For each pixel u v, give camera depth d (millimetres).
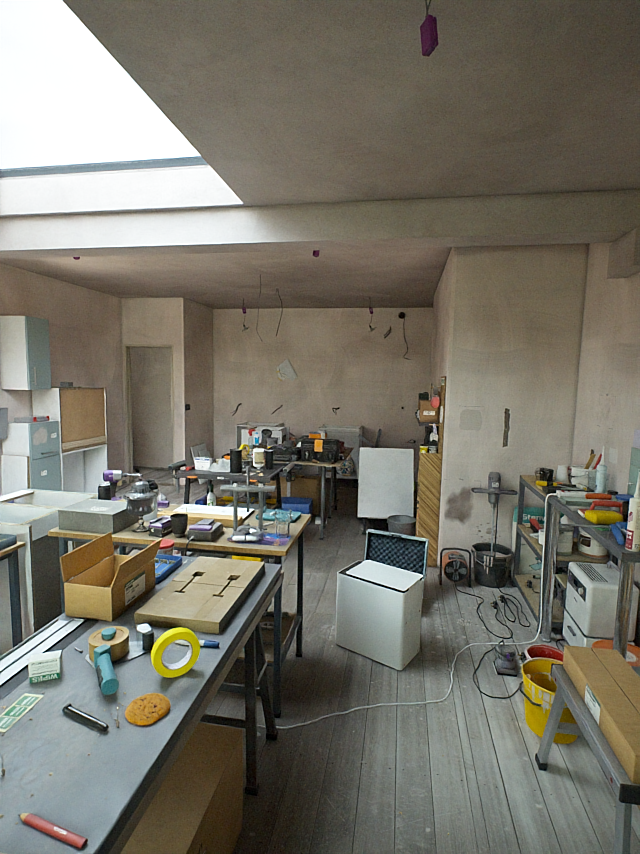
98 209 3087
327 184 2603
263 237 2969
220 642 1384
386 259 4192
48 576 2379
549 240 2815
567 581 2815
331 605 3284
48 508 2472
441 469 3889
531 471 3744
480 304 3678
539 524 3675
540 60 1569
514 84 1698
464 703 2310
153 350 7696
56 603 2443
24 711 1082
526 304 3621
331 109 1879
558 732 1854
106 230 3145
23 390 4962
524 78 1663
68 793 875
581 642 2576
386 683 2451
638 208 2594
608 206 2618
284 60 1595
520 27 1425
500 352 3690
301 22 1423
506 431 3744
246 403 7516
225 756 1498
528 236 2746
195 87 1754
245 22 1428
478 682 2477
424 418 4306
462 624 3057
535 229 2694
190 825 1266
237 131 2061
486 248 3628
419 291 5659
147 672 1237
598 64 1583
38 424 4715
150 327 6556
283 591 3484
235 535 2160
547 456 3711
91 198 3087
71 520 2265
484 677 2518
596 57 1549
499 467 3784
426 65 1605
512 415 3724
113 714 1081
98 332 6143
